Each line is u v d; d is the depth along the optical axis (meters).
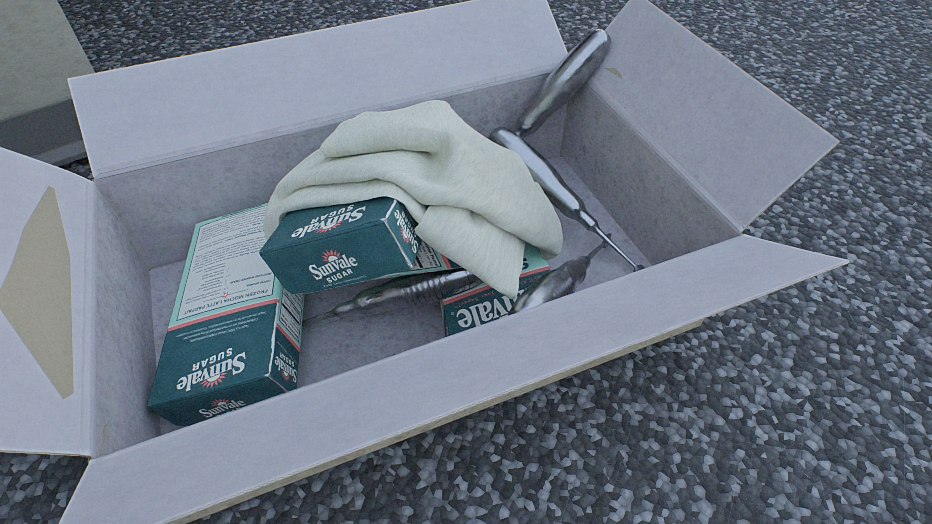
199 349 0.415
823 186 0.618
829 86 0.743
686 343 0.489
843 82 0.749
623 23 0.519
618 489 0.409
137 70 0.470
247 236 0.475
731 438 0.434
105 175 0.449
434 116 0.443
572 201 0.517
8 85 0.563
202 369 0.402
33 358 0.316
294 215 0.390
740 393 0.458
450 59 0.527
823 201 0.602
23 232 0.367
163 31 0.844
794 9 0.881
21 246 0.359
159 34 0.838
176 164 0.465
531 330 0.334
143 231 0.496
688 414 0.446
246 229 0.481
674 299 0.333
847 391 0.459
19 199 0.383
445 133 0.380
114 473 0.283
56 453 0.292
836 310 0.511
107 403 0.344
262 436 0.286
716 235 0.432
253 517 0.398
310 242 0.351
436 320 0.487
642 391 0.459
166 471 0.275
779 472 0.417
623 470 0.418
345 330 0.481
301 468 0.253
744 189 0.410
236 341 0.411
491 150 0.425
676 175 0.455
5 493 0.409
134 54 0.801
